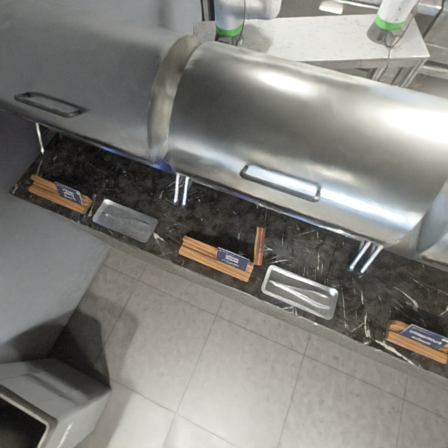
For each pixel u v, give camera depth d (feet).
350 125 1.734
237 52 2.026
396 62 4.245
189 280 5.459
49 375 4.453
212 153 2.047
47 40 2.180
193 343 5.324
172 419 4.861
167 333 5.414
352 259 2.868
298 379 5.016
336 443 4.630
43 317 4.832
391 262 2.839
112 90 2.096
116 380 5.134
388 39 4.145
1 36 2.267
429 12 4.460
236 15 3.879
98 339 5.424
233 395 4.962
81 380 4.820
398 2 3.756
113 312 5.611
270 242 2.977
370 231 1.981
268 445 4.660
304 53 4.269
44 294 4.641
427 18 4.558
